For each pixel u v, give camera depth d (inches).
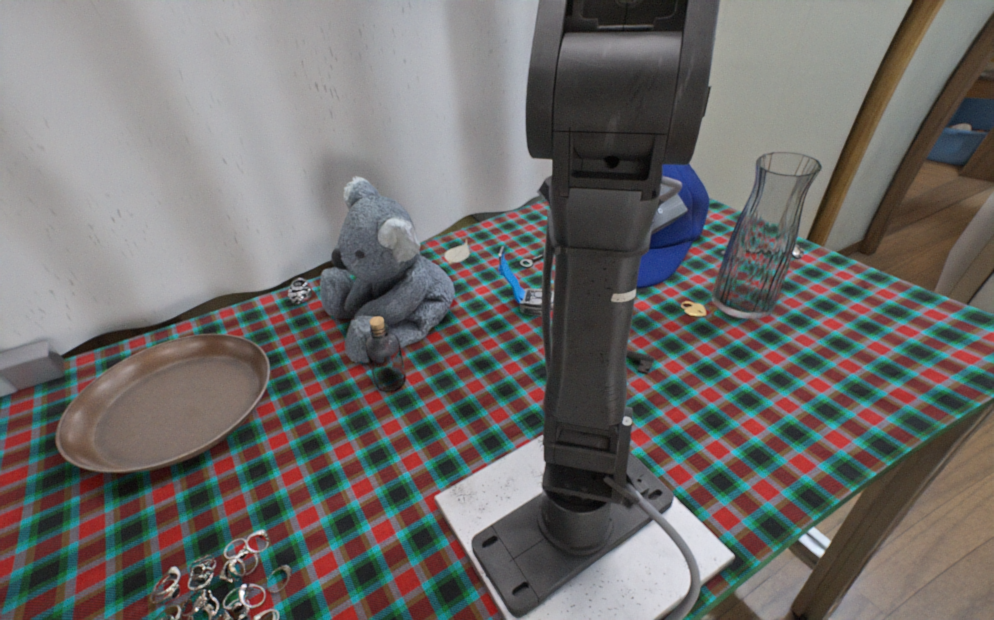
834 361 26.62
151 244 29.27
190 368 27.81
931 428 23.50
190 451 22.60
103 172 26.63
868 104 68.52
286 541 20.58
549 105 10.81
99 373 28.19
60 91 24.70
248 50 27.32
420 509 21.27
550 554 18.85
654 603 17.93
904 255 85.80
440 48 32.25
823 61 59.75
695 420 24.11
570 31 12.02
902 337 27.74
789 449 22.81
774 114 60.18
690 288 31.61
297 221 32.90
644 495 20.45
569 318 14.03
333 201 33.40
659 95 10.29
